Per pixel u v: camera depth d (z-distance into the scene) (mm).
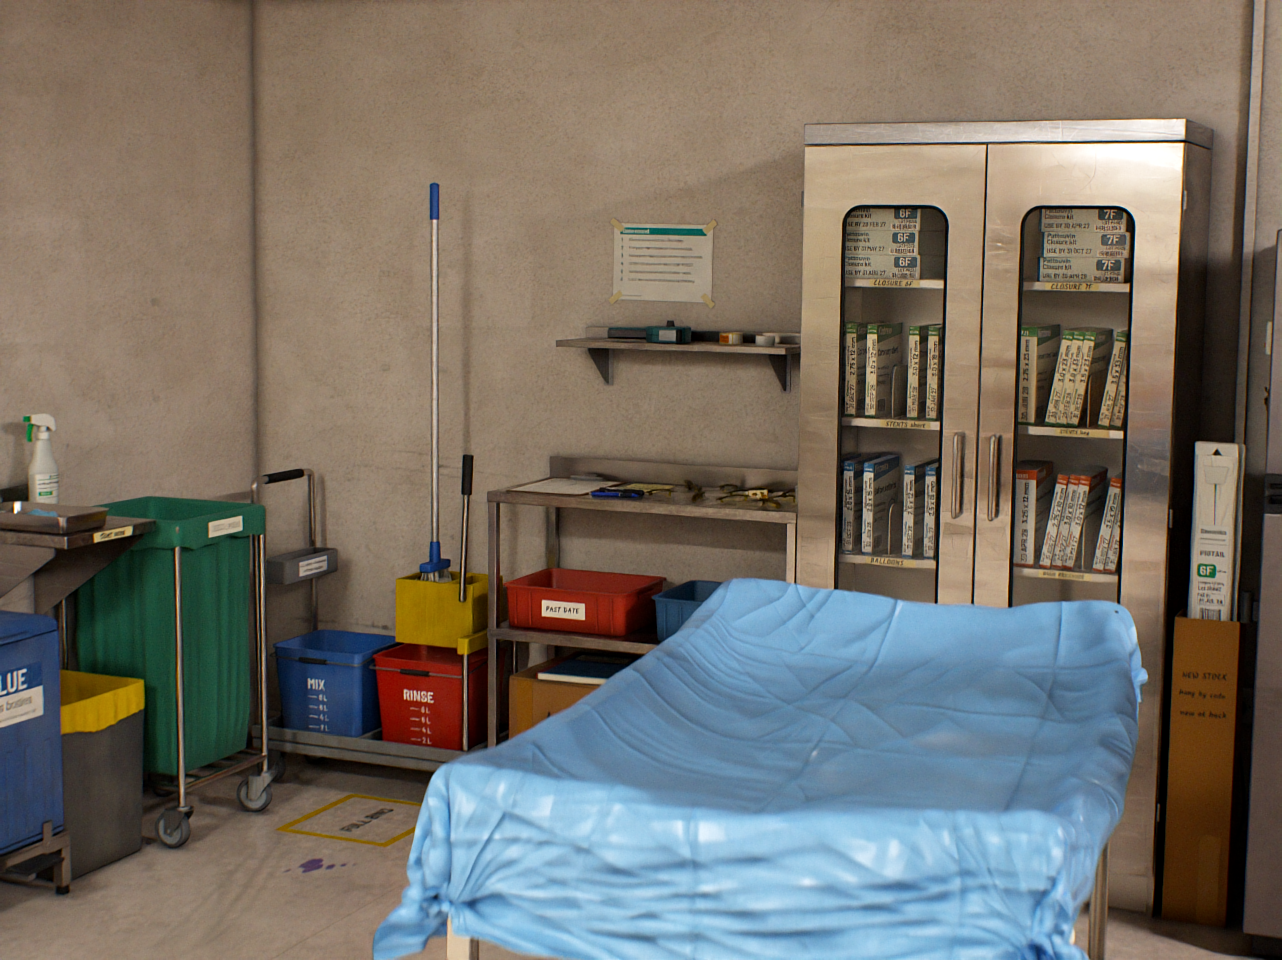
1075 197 4604
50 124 5206
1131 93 4980
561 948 2214
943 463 4800
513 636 5404
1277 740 4369
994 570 4777
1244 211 4900
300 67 5956
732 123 5418
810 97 5320
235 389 6035
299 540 6138
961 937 2074
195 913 4691
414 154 5829
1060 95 5051
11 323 5115
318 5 5908
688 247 5507
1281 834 4387
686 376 5553
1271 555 4332
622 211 5579
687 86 5460
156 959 4390
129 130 5504
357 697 5691
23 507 5045
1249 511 4971
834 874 2107
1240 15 4855
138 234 5566
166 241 5684
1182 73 4925
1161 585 4619
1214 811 4645
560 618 5383
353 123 5902
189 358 5815
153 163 5609
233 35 5921
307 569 5812
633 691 2820
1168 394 4566
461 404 5855
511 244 5731
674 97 5479
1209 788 4644
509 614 5445
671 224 5521
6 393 5113
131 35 5488
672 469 5578
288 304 6063
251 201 6054
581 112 5597
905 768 2707
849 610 3405
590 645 5311
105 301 5452
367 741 5621
